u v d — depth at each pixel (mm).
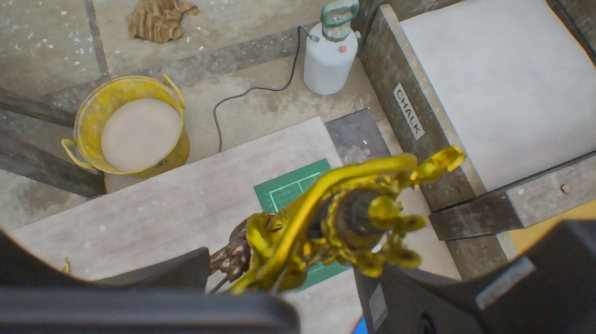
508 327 54
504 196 797
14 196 1164
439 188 1111
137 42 1362
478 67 1196
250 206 533
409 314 91
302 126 576
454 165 108
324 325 489
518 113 1164
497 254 925
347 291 504
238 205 532
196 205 529
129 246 506
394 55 1111
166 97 1105
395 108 1226
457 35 1225
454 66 1192
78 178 1020
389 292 106
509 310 54
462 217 1001
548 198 790
